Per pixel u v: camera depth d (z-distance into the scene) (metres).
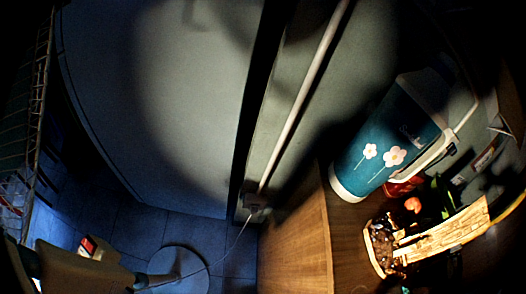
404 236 0.271
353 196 0.324
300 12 0.164
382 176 0.256
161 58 0.231
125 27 0.151
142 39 0.187
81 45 0.126
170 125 0.379
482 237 0.514
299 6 0.155
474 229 0.099
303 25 0.181
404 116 0.176
